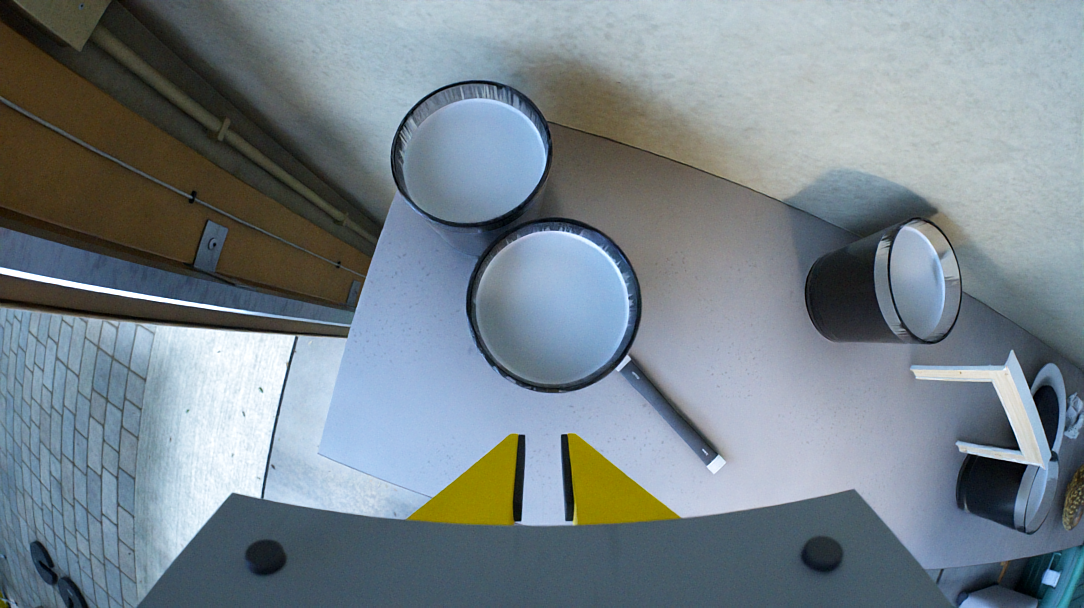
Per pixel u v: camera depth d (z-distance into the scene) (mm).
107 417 1165
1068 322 241
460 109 230
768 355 303
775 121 227
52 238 183
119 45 226
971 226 220
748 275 309
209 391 1198
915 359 305
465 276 304
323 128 453
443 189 224
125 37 240
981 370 220
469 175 225
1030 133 120
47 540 1059
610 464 111
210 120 385
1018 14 76
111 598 1057
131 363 1195
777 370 301
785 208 316
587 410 296
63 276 190
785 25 155
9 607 904
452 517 89
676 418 290
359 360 296
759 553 51
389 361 296
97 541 1093
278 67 320
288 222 619
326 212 745
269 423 1195
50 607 988
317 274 762
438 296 302
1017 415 202
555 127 318
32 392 1149
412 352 297
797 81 187
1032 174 140
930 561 282
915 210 242
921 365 292
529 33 223
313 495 1175
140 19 243
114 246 311
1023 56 89
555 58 240
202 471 1165
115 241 300
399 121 389
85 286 216
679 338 303
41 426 1134
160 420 1178
